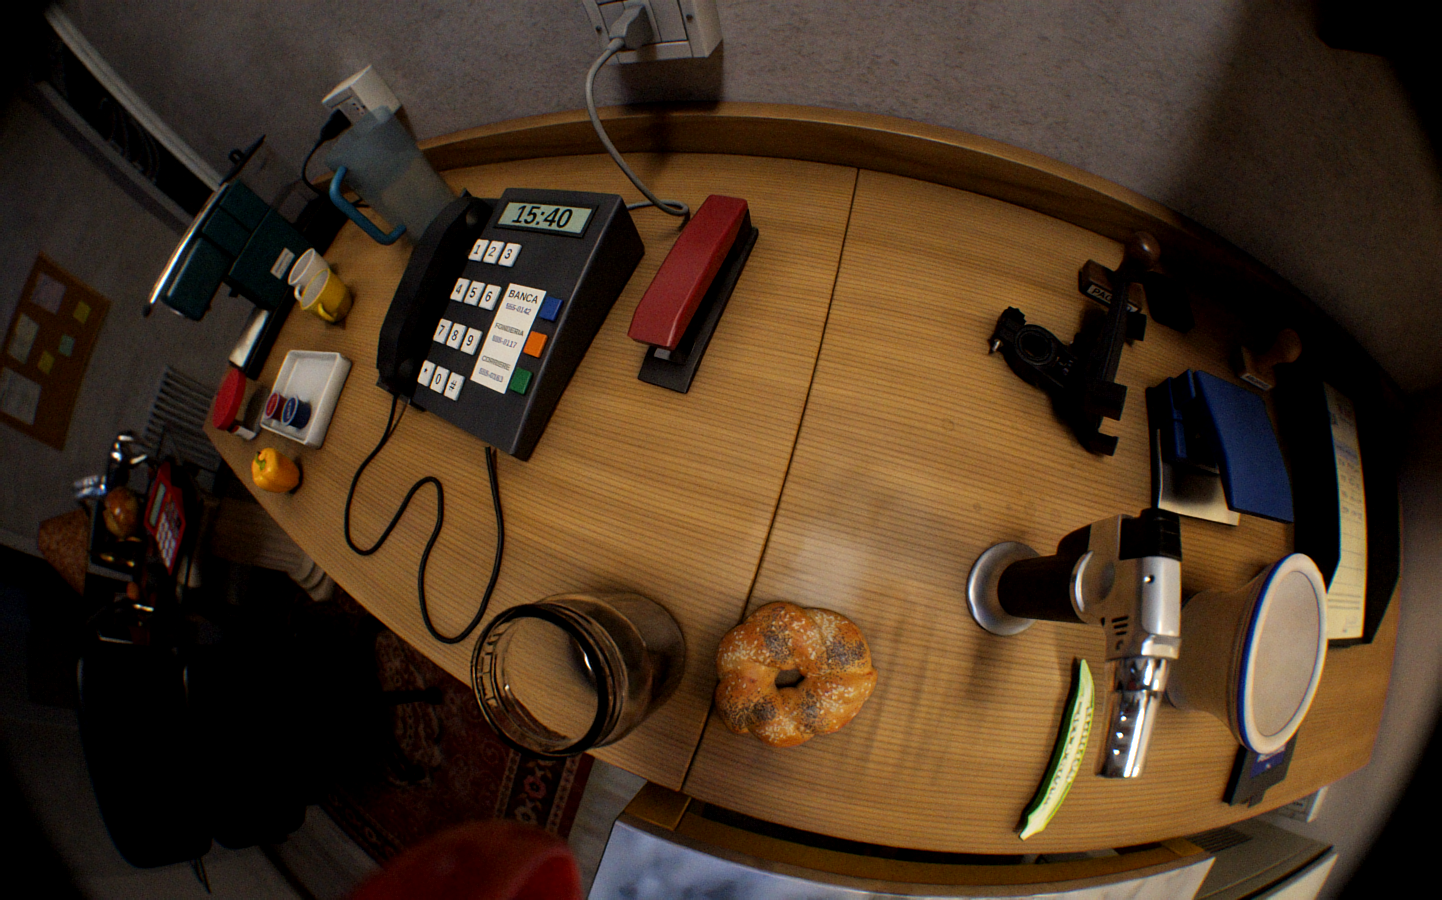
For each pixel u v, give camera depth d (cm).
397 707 114.1
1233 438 15.7
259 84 33.4
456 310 33.6
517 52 33.5
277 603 138.3
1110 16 13.1
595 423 32.2
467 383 32.0
